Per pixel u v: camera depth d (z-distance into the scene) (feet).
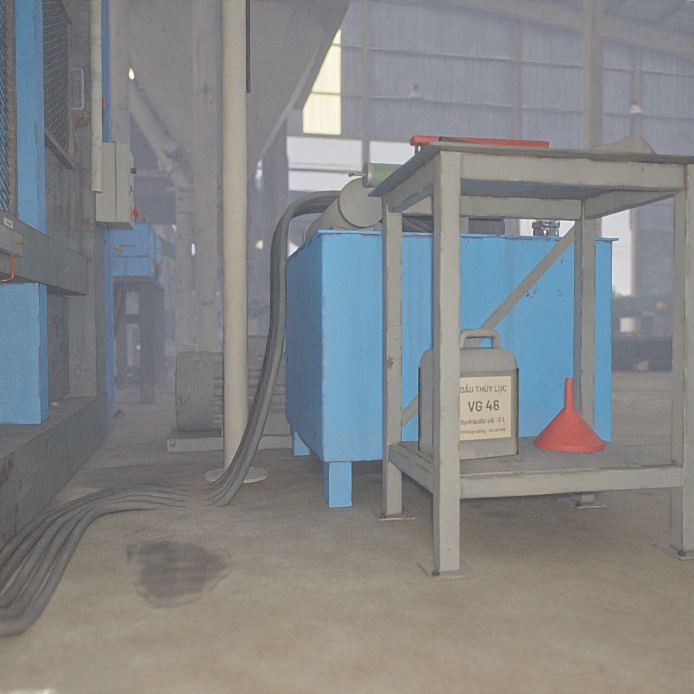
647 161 4.292
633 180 4.287
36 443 5.354
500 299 5.815
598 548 4.563
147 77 22.914
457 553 4.101
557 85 58.678
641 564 4.253
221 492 5.876
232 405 6.661
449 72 56.706
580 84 59.094
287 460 7.615
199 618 3.478
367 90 54.911
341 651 3.120
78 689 2.794
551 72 58.509
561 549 4.544
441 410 4.055
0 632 3.043
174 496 5.986
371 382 5.604
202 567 4.214
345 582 3.965
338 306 5.530
